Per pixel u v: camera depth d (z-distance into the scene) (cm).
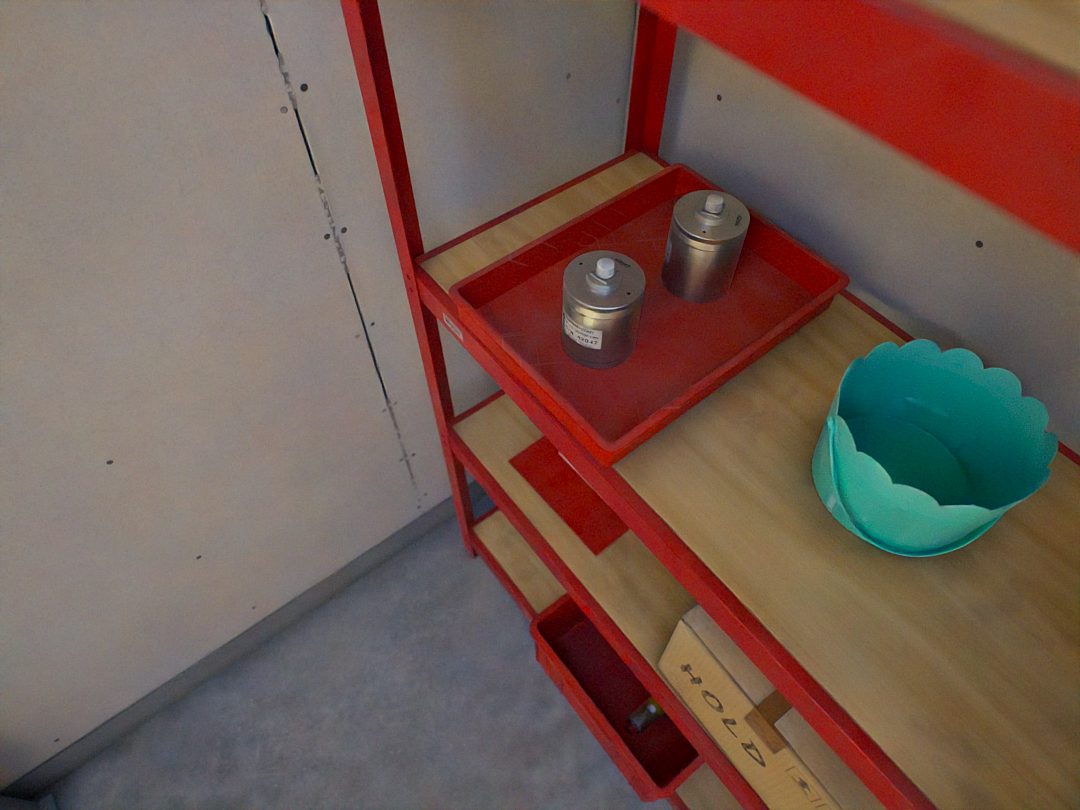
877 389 75.9
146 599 123.0
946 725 61.3
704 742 97.3
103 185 73.4
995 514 61.8
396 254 105.9
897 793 58.8
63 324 80.6
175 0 66.5
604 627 106.9
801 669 64.3
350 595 165.5
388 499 152.1
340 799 141.3
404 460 145.7
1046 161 25.4
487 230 98.0
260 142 80.9
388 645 158.8
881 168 85.0
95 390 89.0
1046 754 60.0
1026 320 80.1
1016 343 82.5
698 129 106.0
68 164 70.0
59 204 71.9
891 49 27.8
